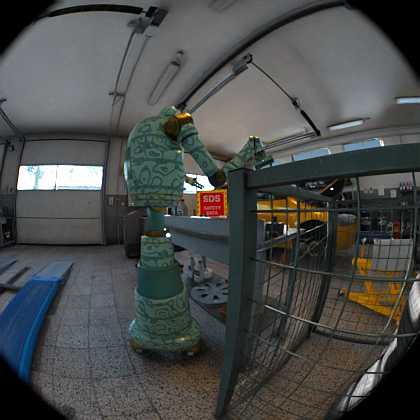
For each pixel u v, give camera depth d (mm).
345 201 640
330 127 3064
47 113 1962
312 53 1130
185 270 2422
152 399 307
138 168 662
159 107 3033
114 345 686
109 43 1053
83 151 3504
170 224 1303
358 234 102
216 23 1004
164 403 293
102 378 349
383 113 1440
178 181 742
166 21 925
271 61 1598
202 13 832
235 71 1765
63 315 784
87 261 2373
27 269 1253
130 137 691
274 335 825
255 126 3926
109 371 430
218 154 6385
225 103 2972
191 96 2532
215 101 2910
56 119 2347
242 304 219
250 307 232
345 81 1357
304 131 3768
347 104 1952
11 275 836
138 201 716
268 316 741
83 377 284
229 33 1171
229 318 236
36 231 2595
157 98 2572
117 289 1576
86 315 927
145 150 646
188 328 738
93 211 3712
